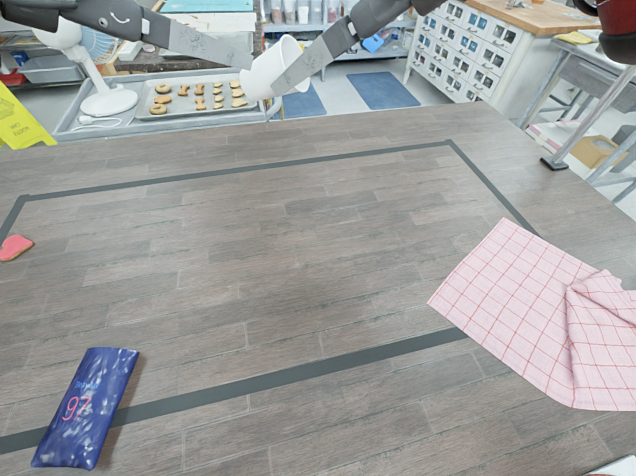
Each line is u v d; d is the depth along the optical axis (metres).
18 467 0.386
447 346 0.512
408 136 0.946
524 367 0.491
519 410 0.450
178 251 0.624
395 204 0.739
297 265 0.611
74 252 0.614
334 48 0.277
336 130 0.955
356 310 0.550
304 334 0.518
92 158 0.822
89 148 0.852
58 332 0.505
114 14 0.211
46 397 0.440
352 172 0.817
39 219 0.670
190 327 0.519
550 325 0.541
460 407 0.451
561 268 0.625
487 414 0.446
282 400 0.450
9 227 0.651
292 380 0.469
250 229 0.671
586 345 0.510
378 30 0.275
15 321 0.514
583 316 0.543
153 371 0.470
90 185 0.749
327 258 0.625
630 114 3.001
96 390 0.417
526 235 0.684
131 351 0.463
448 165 0.853
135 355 0.465
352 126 0.975
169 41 0.256
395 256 0.634
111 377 0.432
